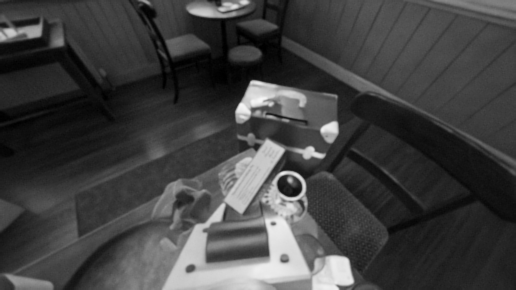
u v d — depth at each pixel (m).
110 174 1.415
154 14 1.298
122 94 2.051
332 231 0.722
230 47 2.636
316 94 0.873
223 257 0.113
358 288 0.333
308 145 0.815
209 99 2.019
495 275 1.047
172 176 1.409
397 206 1.292
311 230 0.487
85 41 1.756
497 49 1.246
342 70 2.233
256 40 2.002
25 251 1.083
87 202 1.271
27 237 1.130
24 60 1.206
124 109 1.892
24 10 1.442
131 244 0.454
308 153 0.852
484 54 1.301
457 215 1.259
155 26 1.408
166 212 0.499
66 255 0.442
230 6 1.690
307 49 2.539
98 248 0.432
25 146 1.571
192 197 0.516
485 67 1.323
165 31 2.070
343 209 0.779
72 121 1.770
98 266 0.425
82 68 1.688
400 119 0.605
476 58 1.339
